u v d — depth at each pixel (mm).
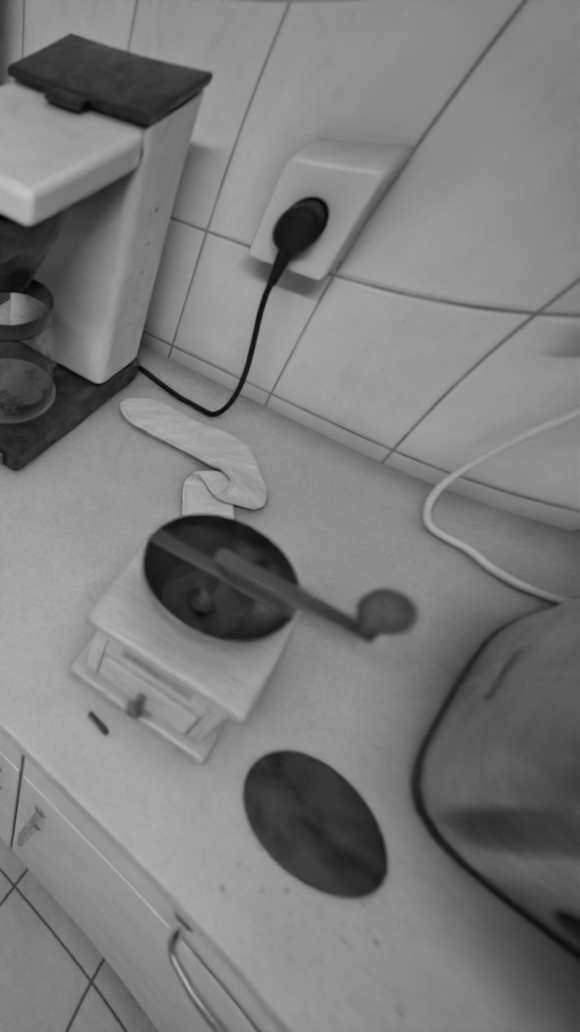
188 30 579
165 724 471
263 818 436
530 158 497
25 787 645
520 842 385
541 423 568
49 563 582
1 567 579
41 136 479
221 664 399
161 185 544
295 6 531
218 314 700
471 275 536
